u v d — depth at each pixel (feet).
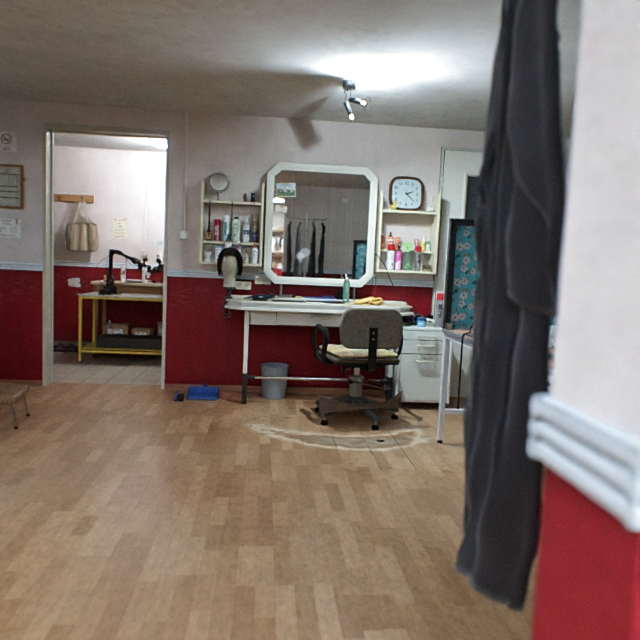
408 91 12.827
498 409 2.760
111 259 19.765
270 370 15.362
